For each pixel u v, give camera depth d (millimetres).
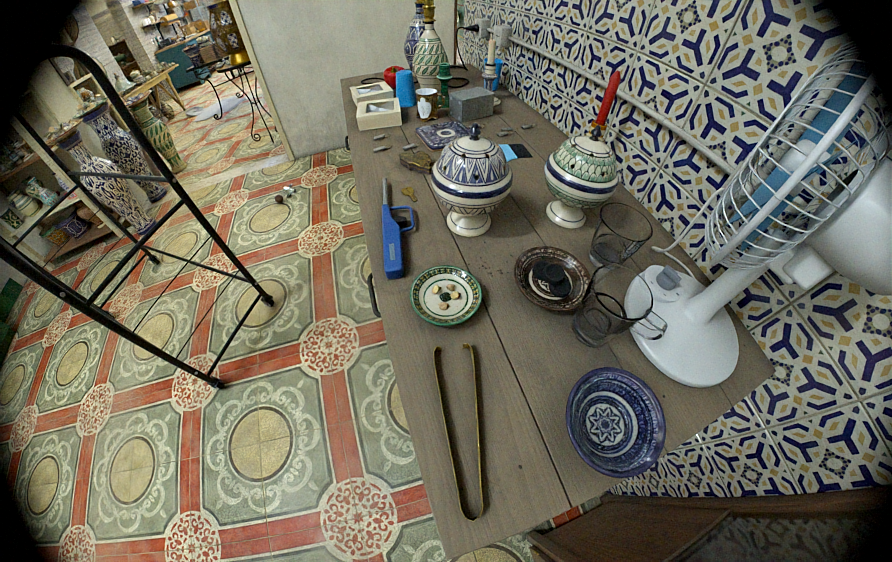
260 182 2026
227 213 1828
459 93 696
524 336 381
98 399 1057
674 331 353
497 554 857
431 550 864
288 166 2137
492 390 342
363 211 515
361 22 1542
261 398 1138
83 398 1048
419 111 712
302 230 1703
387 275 419
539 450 303
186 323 1329
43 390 1035
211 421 1066
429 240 474
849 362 240
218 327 1322
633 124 505
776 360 347
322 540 862
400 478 998
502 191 391
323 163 2136
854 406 234
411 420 321
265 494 931
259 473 972
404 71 725
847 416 243
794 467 321
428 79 820
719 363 333
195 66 2327
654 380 345
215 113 3050
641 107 456
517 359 363
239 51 1676
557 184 422
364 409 1136
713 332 346
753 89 275
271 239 1665
